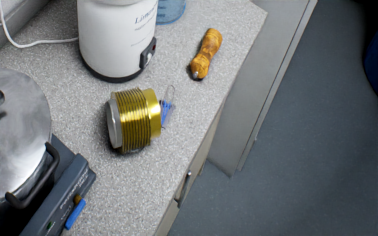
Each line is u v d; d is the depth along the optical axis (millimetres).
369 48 2198
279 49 1301
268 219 1741
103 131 921
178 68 1039
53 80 991
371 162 1934
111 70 967
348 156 1943
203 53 1018
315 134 2000
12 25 1040
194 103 982
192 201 1763
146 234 798
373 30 2445
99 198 832
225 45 1095
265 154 1918
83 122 930
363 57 2257
